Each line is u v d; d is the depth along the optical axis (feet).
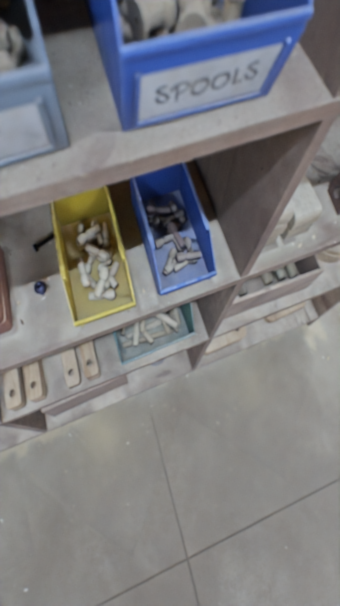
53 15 0.984
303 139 1.055
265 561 3.569
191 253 1.748
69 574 3.467
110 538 3.593
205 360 3.997
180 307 2.906
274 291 2.723
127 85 0.684
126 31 0.850
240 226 1.669
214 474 3.853
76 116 0.842
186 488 3.791
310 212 1.762
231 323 2.888
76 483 3.769
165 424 4.030
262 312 2.935
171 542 3.600
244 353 4.381
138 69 0.654
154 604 3.403
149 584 3.461
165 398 4.139
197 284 1.812
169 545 3.590
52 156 0.793
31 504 3.680
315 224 1.981
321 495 3.814
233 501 3.761
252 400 4.168
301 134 1.059
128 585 3.452
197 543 3.605
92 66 0.911
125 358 2.732
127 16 0.837
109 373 2.697
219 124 0.849
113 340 2.796
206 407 4.118
